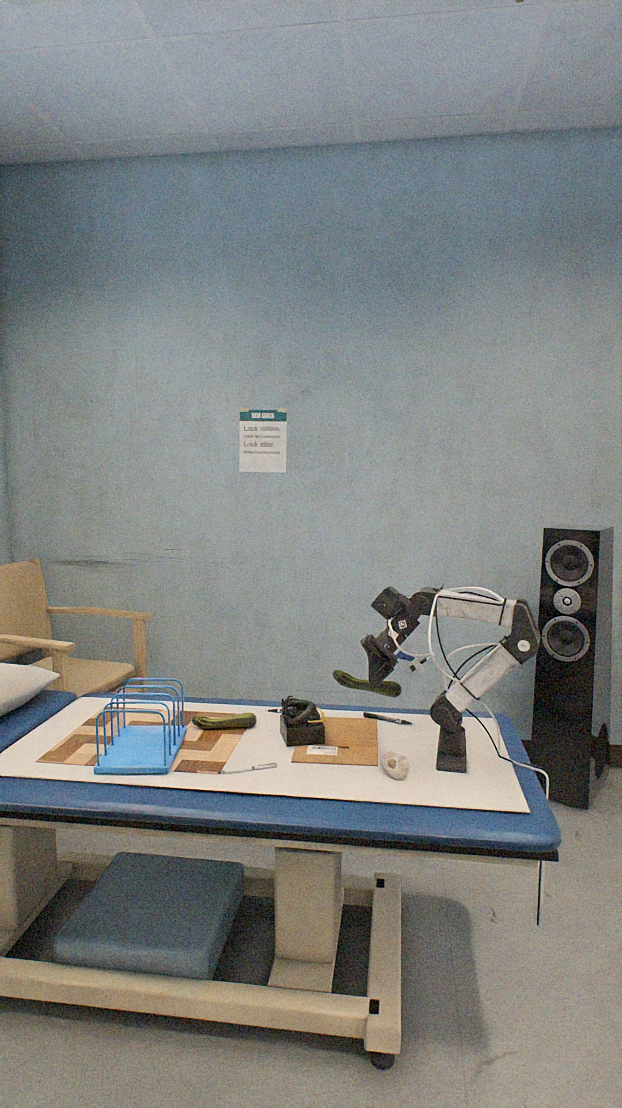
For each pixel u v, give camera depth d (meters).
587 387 2.822
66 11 2.024
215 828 1.399
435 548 2.989
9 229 3.082
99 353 3.094
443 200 2.812
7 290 3.118
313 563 3.073
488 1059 1.506
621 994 1.694
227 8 2.009
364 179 2.845
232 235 2.948
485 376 2.873
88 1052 1.521
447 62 2.272
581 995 1.690
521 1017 1.622
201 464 3.090
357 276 2.896
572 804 2.614
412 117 2.628
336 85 2.411
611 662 2.943
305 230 2.903
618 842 2.384
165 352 3.051
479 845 1.315
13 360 3.154
